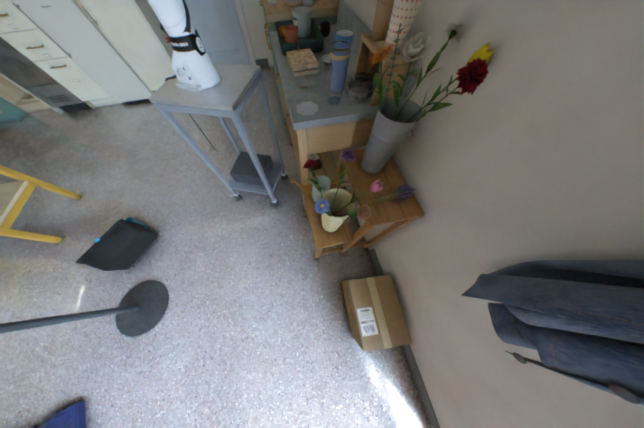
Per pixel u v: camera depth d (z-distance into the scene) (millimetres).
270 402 853
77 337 988
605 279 218
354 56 756
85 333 996
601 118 222
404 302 837
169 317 1026
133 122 1858
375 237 949
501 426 449
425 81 476
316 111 582
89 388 886
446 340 597
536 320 220
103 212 1360
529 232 320
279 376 897
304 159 765
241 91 605
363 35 542
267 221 1292
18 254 1220
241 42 2027
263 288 1089
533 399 364
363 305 823
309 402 850
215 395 868
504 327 325
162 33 1657
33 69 1574
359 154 707
